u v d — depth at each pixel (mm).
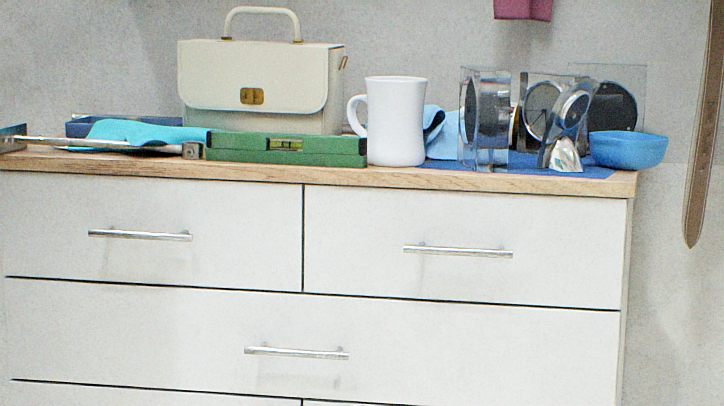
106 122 2402
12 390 2393
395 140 2241
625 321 2558
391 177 2210
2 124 2703
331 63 2311
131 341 2342
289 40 2587
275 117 2346
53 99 2677
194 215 2276
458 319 2254
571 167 2231
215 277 2295
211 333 2319
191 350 2331
